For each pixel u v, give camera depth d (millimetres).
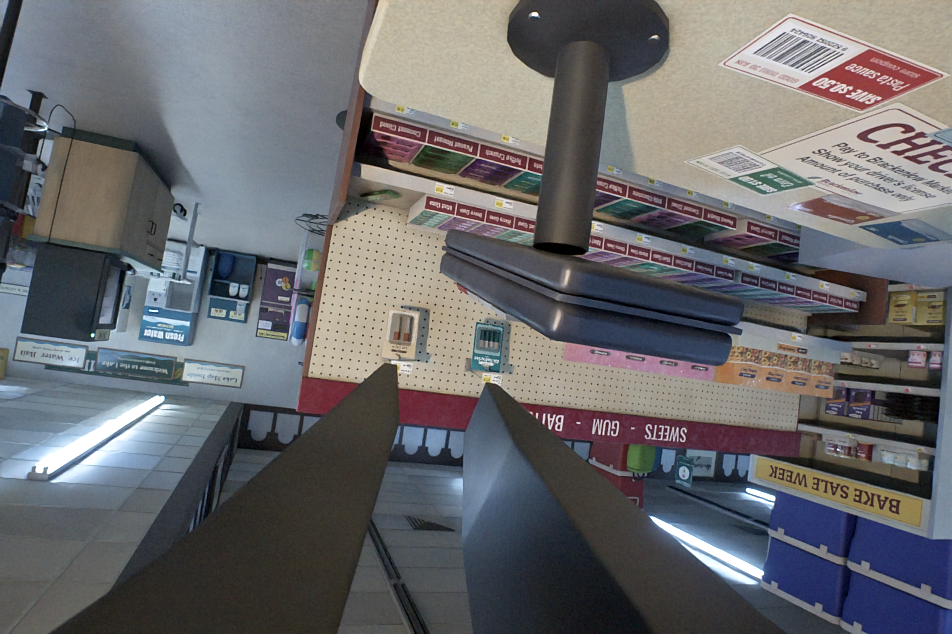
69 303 3940
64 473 4587
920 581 2875
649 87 347
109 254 4175
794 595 3559
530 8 275
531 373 1782
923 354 3013
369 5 1552
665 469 13521
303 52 2453
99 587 2837
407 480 9840
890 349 3148
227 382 10259
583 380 1845
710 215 1754
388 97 417
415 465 11193
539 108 400
